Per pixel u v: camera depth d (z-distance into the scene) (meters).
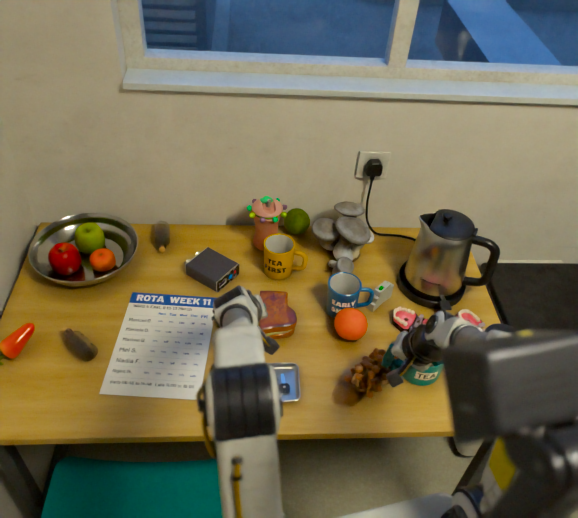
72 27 1.234
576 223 1.726
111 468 1.387
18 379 1.217
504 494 0.447
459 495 0.855
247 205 1.604
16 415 1.156
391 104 1.409
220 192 1.567
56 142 1.429
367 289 1.367
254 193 1.576
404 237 1.637
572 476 0.364
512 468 0.721
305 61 1.394
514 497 0.432
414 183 1.584
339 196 1.601
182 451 1.908
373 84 1.389
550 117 1.461
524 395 0.400
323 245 1.538
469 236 1.334
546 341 0.410
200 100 1.372
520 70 1.441
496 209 1.669
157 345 1.304
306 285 1.477
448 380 0.450
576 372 0.410
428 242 1.360
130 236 1.518
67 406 1.179
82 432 1.139
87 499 1.327
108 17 1.224
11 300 1.373
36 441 1.130
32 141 1.423
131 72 1.348
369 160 1.503
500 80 1.446
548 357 0.406
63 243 1.430
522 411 0.398
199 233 1.594
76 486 1.343
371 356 1.258
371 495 1.843
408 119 1.441
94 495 1.336
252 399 0.663
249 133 1.443
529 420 0.399
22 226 1.511
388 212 1.653
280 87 1.345
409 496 1.849
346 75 1.412
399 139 1.481
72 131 1.410
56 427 1.143
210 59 1.366
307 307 1.422
